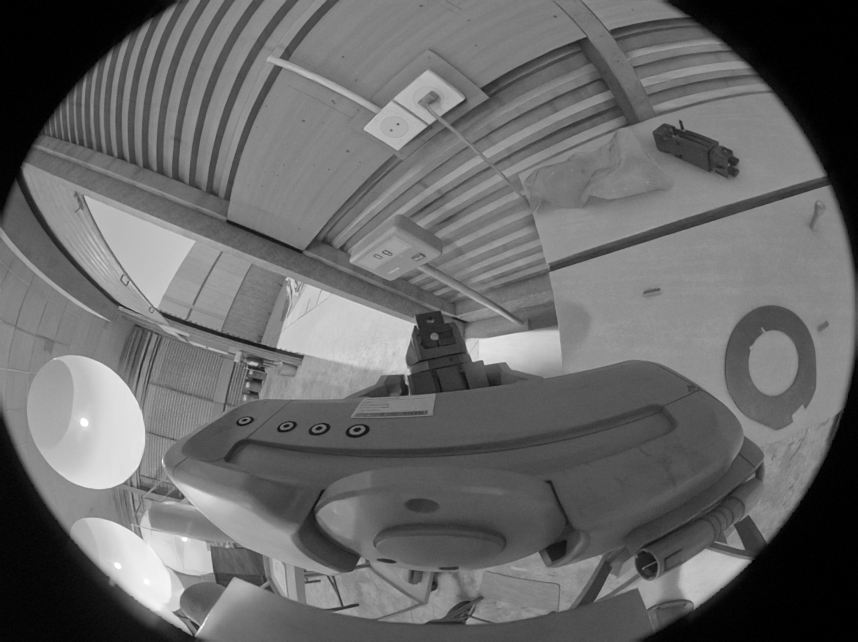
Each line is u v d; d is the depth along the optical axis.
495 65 0.231
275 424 0.080
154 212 0.471
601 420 0.056
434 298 1.250
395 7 0.120
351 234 0.845
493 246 0.854
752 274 0.102
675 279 0.179
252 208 0.611
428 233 0.592
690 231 0.169
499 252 0.908
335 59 0.224
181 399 4.578
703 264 0.153
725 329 0.123
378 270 0.696
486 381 0.125
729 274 0.126
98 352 2.271
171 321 2.329
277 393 4.193
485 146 0.491
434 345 0.136
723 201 0.129
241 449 0.065
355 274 0.981
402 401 0.092
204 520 0.345
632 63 0.148
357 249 0.648
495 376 0.127
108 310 1.510
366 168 0.494
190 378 4.972
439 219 0.745
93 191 0.259
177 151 0.404
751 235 0.101
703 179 0.149
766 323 0.083
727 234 0.128
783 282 0.066
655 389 0.060
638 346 0.194
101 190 0.288
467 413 0.077
